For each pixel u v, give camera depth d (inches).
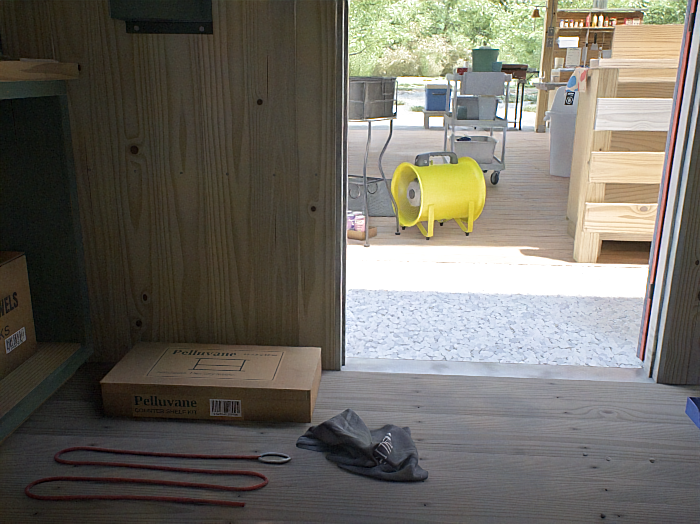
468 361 84.79
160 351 77.27
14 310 71.35
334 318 79.98
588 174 123.57
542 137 363.83
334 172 75.09
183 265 79.32
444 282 116.52
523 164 260.69
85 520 54.75
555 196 195.57
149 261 79.46
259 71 72.58
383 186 208.22
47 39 73.11
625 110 119.23
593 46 409.86
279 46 71.73
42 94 66.45
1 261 69.38
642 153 121.09
